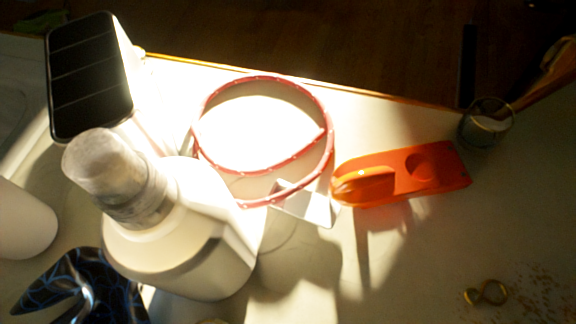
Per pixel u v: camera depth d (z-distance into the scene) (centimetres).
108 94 32.2
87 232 38.7
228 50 182.2
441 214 36.4
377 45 175.1
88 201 40.7
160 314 33.7
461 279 33.0
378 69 167.0
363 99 44.9
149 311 33.9
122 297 32.1
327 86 46.5
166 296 34.5
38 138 45.6
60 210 40.4
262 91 46.9
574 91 42.8
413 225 36.1
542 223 35.0
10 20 214.5
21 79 50.7
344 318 32.2
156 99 42.7
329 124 42.2
